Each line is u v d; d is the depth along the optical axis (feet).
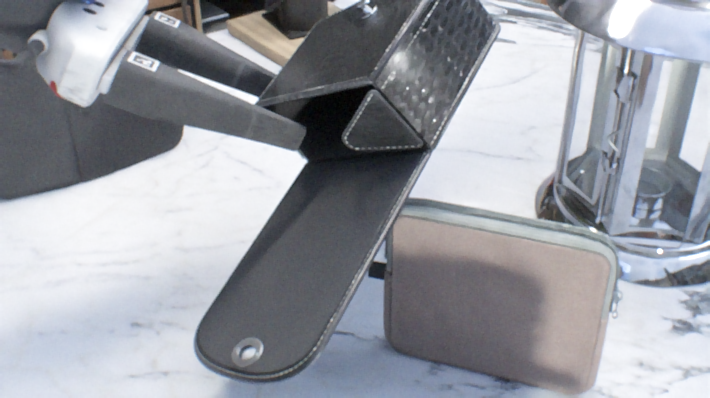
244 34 3.045
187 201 2.079
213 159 2.275
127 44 1.458
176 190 2.126
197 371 1.543
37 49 1.267
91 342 1.611
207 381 1.521
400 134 1.331
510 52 3.027
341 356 1.584
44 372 1.536
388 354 1.591
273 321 1.260
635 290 1.778
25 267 1.824
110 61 1.341
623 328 1.667
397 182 1.332
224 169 2.226
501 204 2.085
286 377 1.127
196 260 1.856
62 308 1.701
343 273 1.230
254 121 1.422
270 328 1.250
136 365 1.556
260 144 2.358
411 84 1.331
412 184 1.300
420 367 1.560
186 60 1.607
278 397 1.487
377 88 1.285
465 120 2.514
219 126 1.401
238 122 1.411
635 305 1.733
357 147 1.368
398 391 1.504
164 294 1.746
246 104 1.412
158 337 1.626
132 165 2.235
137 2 1.555
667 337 1.645
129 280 1.787
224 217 2.015
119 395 1.487
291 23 3.017
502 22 3.322
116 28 1.366
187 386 1.509
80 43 1.263
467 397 1.493
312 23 3.017
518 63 2.932
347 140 1.361
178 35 1.587
